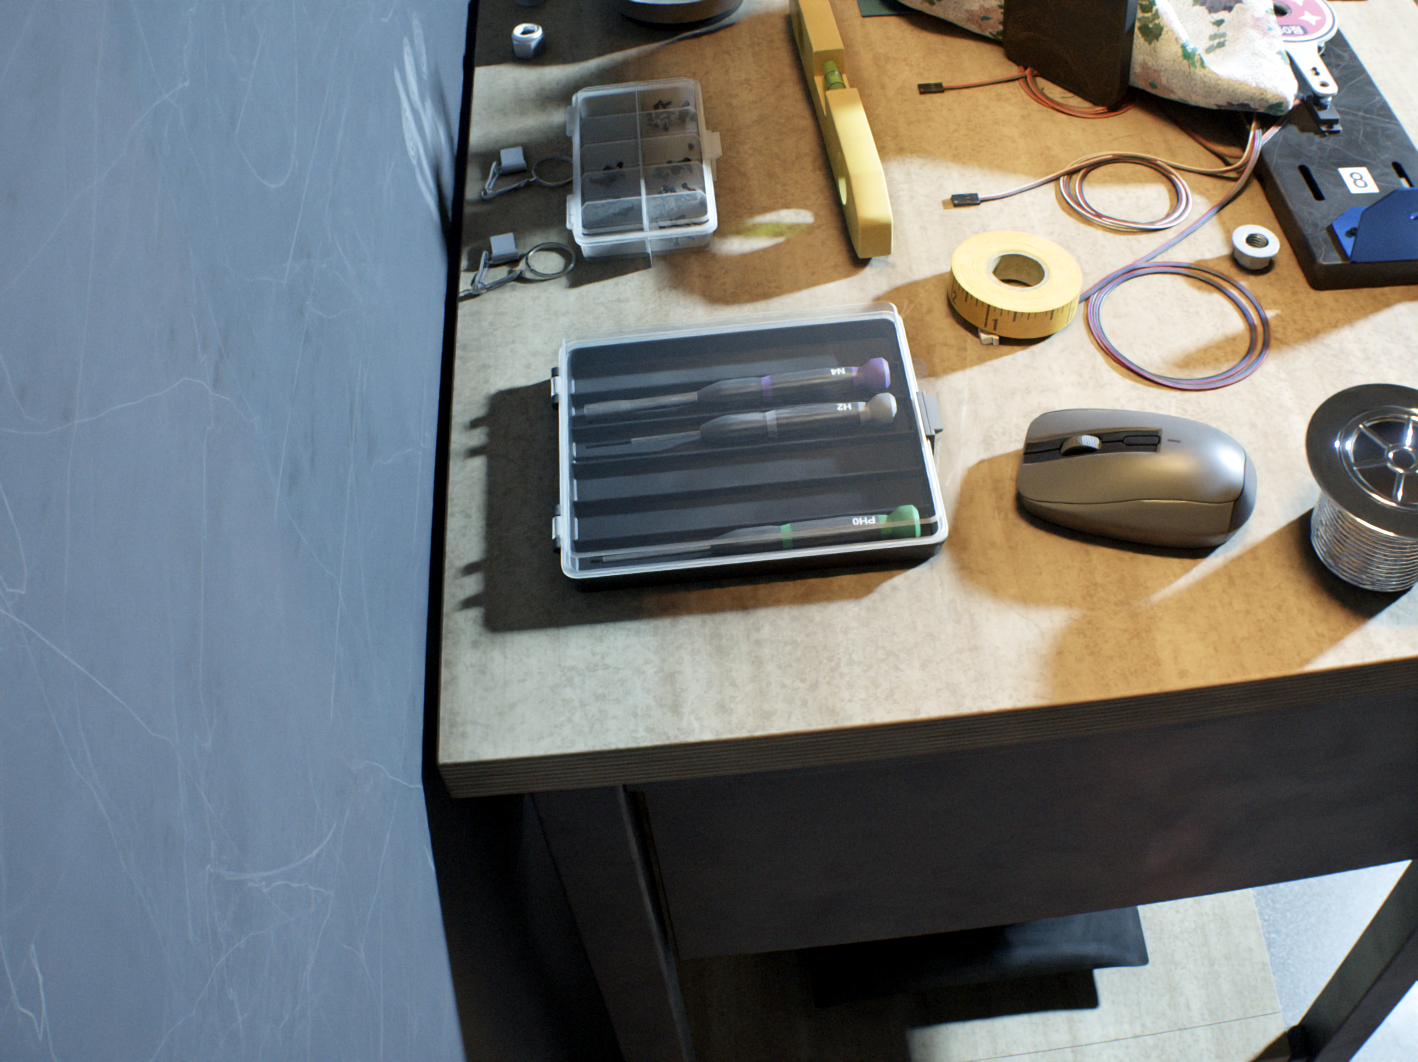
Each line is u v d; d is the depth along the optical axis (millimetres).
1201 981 1117
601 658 621
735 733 595
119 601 308
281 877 398
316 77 520
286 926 396
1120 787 733
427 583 652
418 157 719
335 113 547
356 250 569
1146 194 777
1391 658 591
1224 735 704
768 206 788
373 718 527
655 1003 848
